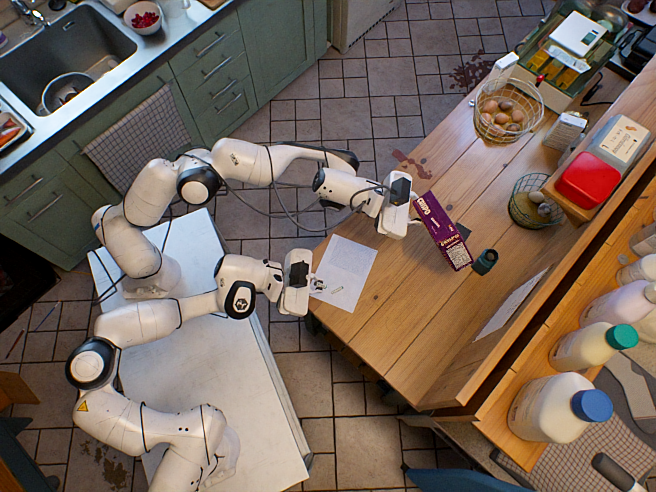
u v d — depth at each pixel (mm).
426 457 2121
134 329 1149
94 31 2096
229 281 1254
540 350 1053
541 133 1752
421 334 1476
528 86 1777
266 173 1240
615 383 1367
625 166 1118
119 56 2204
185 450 1108
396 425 2173
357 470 2104
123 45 2037
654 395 1354
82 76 2050
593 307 1033
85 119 1790
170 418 1136
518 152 1726
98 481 2099
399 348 1460
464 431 1332
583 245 1066
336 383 2248
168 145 2171
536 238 1594
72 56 2095
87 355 1053
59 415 2206
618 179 1112
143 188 1229
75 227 2193
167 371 1554
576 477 1276
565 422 803
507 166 1701
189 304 1312
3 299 2350
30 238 2010
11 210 1839
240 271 1259
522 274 1510
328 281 1544
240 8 2068
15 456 1858
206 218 1763
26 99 2050
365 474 2097
